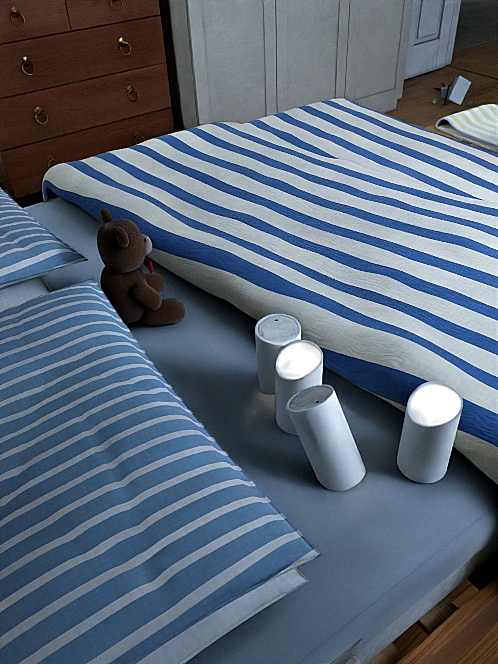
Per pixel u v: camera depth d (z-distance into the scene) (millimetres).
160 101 3034
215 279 1303
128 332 984
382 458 992
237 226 1489
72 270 1467
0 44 2499
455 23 4428
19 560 637
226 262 1313
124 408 791
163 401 821
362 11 3302
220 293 1297
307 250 1393
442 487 945
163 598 639
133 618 621
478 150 1882
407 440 920
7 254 1167
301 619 797
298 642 778
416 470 937
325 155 1879
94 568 638
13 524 668
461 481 953
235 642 772
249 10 2908
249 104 3180
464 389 984
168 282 1431
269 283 1250
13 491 706
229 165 1785
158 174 1750
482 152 1867
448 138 1971
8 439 764
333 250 1388
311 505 925
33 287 1280
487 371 1047
